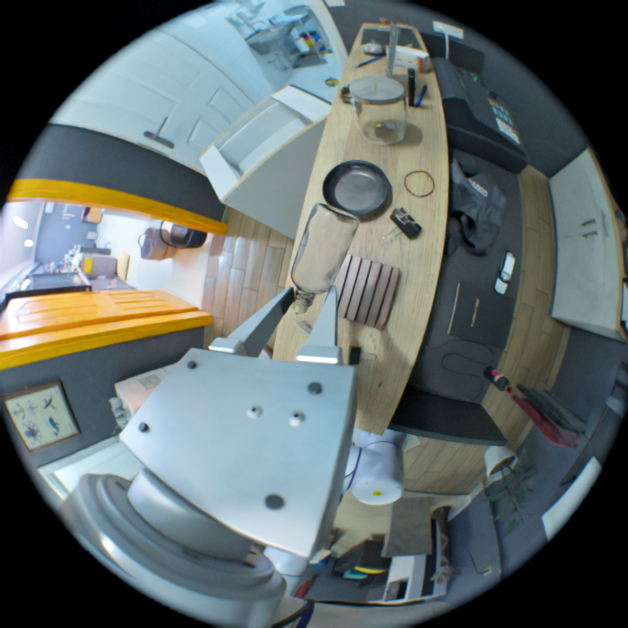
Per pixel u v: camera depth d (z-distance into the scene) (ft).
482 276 1.472
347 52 1.383
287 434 0.210
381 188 0.986
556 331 2.549
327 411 0.231
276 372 0.301
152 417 0.232
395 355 1.092
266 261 4.983
